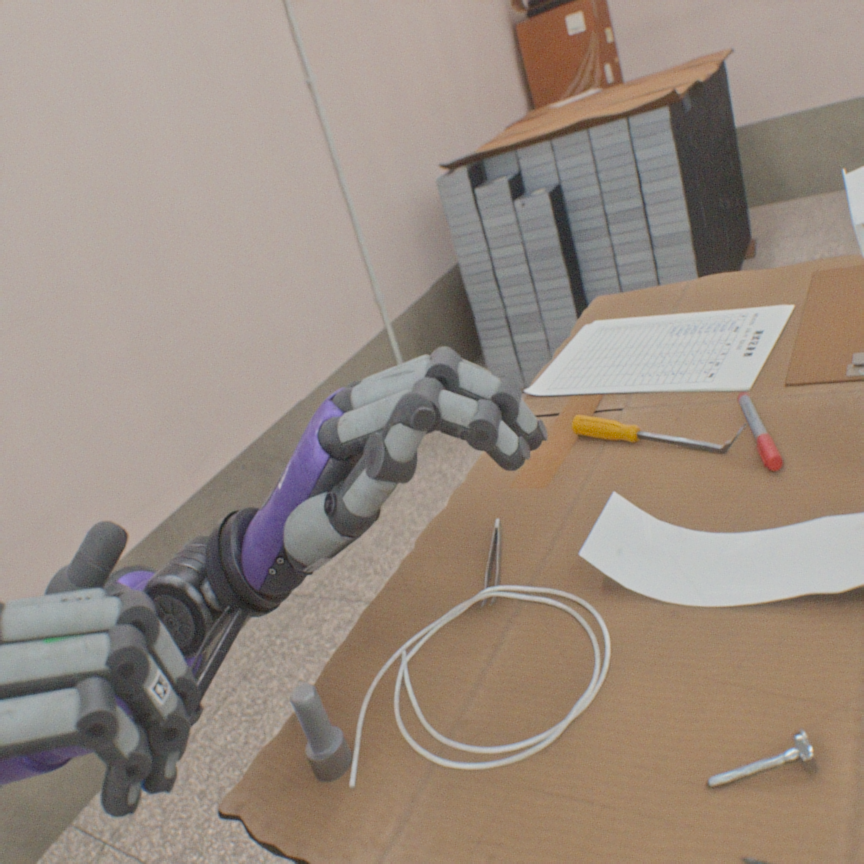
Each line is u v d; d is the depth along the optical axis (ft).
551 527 2.364
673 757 1.496
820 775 1.345
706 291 3.591
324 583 9.078
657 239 10.368
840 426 2.269
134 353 7.828
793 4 14.003
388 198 11.800
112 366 7.599
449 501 2.737
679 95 9.380
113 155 7.714
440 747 1.747
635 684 1.697
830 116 14.496
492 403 1.815
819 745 1.398
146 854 6.242
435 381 1.818
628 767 1.514
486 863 1.444
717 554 1.973
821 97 14.449
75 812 6.914
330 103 10.730
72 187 7.304
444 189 11.076
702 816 1.363
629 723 1.608
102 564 1.644
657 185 10.054
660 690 1.656
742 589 1.820
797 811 1.303
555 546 2.272
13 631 1.358
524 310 11.320
